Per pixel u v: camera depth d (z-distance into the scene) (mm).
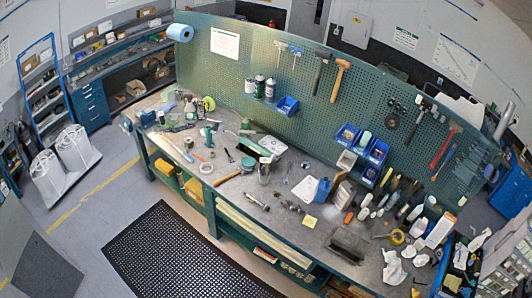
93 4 2285
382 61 3728
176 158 1784
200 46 2030
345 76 1424
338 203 1595
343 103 1538
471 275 1097
